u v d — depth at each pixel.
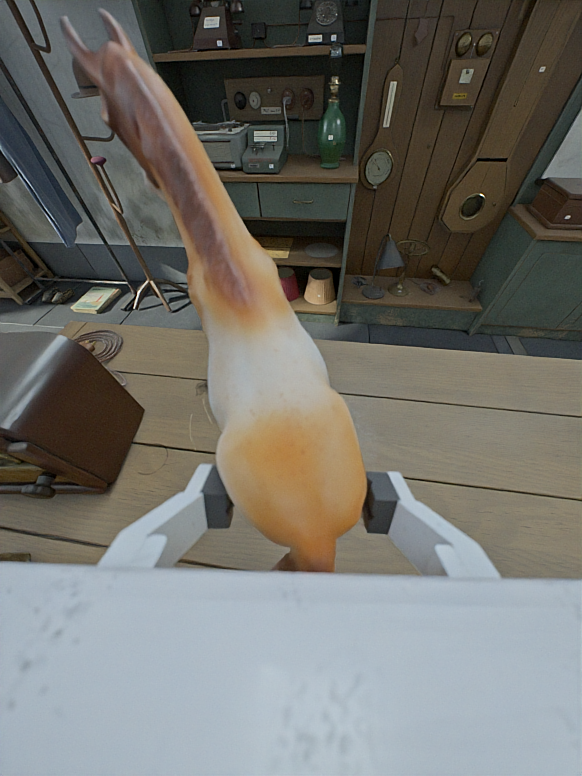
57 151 1.532
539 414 0.443
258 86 1.185
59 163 1.378
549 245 1.211
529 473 0.383
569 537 0.331
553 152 1.229
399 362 0.525
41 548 0.338
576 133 1.162
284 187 1.178
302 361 0.088
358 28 1.030
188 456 0.412
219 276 0.082
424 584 0.056
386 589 0.054
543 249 1.228
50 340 0.309
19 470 0.300
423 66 1.063
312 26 0.931
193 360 0.543
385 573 0.314
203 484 0.090
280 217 1.281
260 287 0.089
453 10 0.950
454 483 0.378
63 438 0.301
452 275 1.738
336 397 0.086
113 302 2.019
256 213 1.281
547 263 1.270
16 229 1.970
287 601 0.051
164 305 1.881
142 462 0.408
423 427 0.434
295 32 1.059
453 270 1.707
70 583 0.052
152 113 0.068
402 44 1.027
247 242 0.089
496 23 0.958
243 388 0.083
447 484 0.377
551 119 1.127
